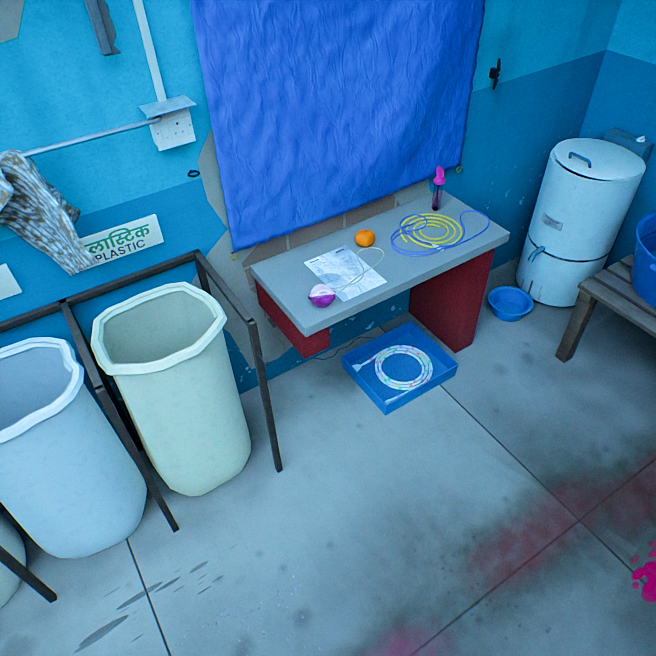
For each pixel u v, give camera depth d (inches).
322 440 76.78
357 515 68.55
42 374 57.34
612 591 61.18
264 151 57.22
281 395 82.85
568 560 63.79
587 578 62.27
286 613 60.47
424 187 78.16
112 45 43.44
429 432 77.25
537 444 75.32
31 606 61.76
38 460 50.34
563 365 85.62
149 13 45.39
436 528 67.04
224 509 69.64
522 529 66.65
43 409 47.86
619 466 72.51
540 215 86.29
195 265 63.73
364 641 58.23
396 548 65.39
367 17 56.43
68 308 55.13
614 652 56.83
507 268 103.64
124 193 53.60
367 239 69.16
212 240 62.94
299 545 65.98
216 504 70.17
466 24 62.60
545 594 61.15
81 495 56.52
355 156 64.93
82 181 50.63
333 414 80.00
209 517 68.91
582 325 80.05
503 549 64.94
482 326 92.45
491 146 81.07
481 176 84.11
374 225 74.05
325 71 57.17
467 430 77.32
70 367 51.54
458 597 61.18
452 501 69.56
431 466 73.30
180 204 57.79
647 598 60.55
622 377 83.53
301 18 52.68
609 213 79.73
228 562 64.74
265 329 77.42
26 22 41.16
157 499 61.36
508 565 63.57
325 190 65.12
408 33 59.37
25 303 54.73
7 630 60.01
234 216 60.91
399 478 72.13
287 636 58.79
